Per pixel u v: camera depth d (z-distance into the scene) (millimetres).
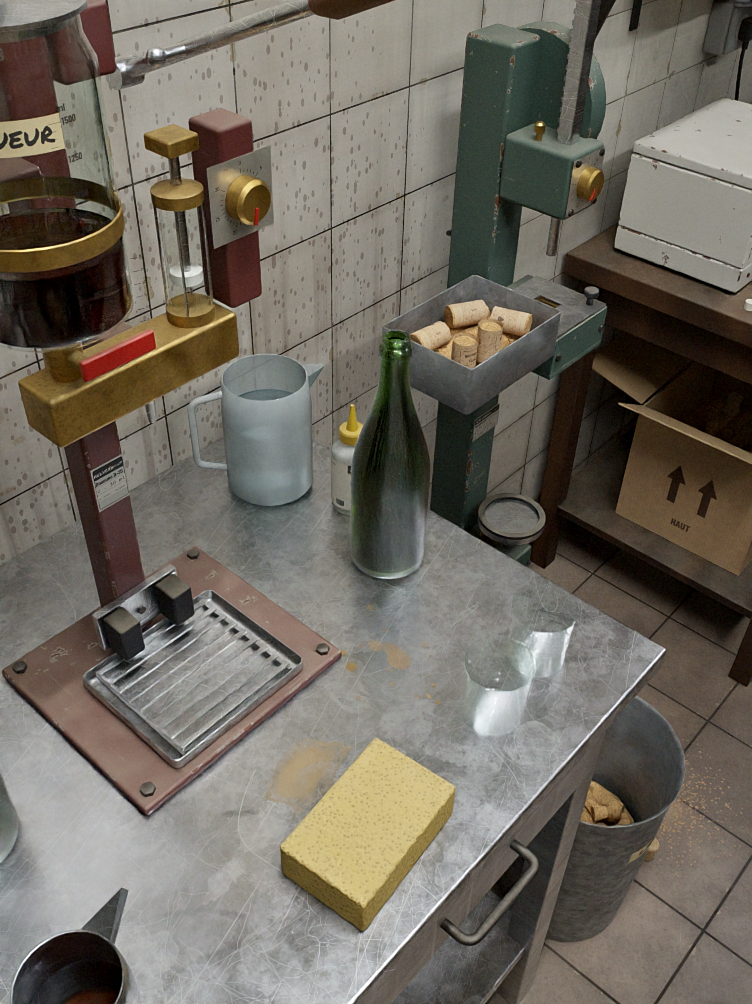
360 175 1322
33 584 1112
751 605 2008
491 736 969
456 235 1428
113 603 984
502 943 1465
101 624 976
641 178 1729
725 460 1955
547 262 1830
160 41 996
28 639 1050
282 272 1292
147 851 867
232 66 1079
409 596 1111
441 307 1358
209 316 763
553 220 1334
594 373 2238
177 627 1050
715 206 1661
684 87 1929
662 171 1696
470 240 1414
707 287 1748
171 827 885
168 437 1271
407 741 962
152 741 922
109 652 1023
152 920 819
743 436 2204
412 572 1141
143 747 935
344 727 973
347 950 804
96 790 912
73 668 1006
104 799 905
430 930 892
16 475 1110
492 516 1694
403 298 1529
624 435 2444
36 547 1158
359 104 1258
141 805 889
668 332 1820
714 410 2282
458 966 1437
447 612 1094
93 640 1035
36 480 1136
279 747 953
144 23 973
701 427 2240
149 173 1060
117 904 711
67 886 840
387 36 1240
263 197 725
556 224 1337
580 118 1246
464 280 1371
